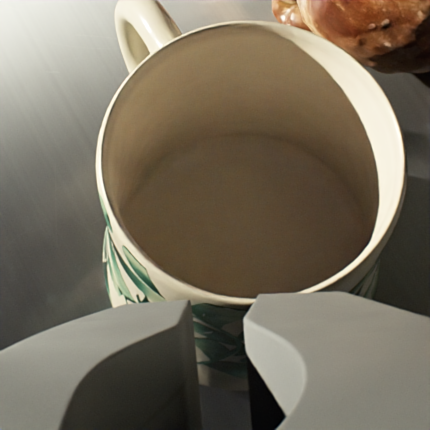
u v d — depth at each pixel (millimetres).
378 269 331
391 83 385
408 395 101
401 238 356
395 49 349
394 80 386
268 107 328
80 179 370
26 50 396
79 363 120
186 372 143
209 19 400
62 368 118
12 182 370
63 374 116
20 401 108
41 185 369
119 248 266
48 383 113
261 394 135
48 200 366
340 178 347
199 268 346
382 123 274
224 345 284
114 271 310
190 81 302
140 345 129
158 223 353
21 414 104
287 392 123
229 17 400
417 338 119
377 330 125
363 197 321
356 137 301
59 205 365
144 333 134
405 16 341
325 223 352
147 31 300
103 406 119
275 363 127
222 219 354
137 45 343
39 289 351
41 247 358
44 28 400
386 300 346
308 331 127
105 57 393
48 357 123
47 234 360
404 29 343
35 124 381
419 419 95
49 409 105
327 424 96
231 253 348
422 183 366
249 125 349
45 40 397
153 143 326
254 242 350
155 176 358
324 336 124
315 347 119
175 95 305
